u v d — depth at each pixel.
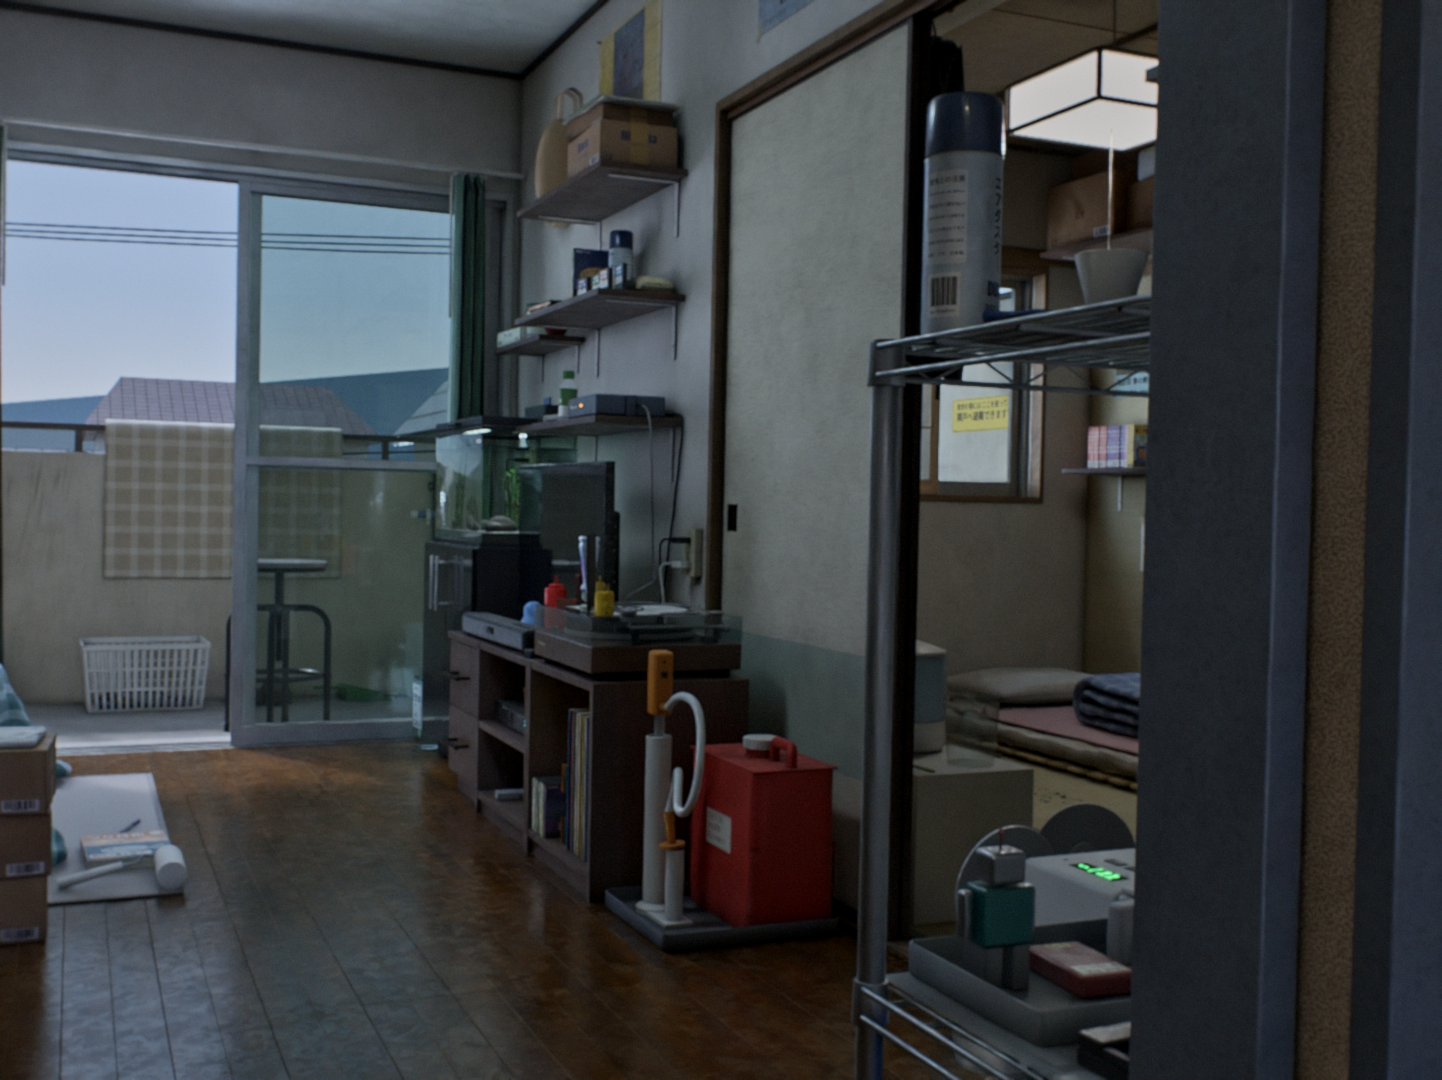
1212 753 0.769
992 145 1.230
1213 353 0.771
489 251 5.213
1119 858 1.870
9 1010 2.370
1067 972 1.264
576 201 4.122
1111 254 1.042
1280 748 0.737
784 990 2.551
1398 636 0.687
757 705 3.409
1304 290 0.734
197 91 4.784
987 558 6.052
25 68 4.582
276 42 4.866
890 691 1.283
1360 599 0.719
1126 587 6.000
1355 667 0.721
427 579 4.844
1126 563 6.002
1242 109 0.754
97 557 5.998
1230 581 0.758
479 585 4.317
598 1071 2.168
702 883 3.044
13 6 4.553
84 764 4.532
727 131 3.591
